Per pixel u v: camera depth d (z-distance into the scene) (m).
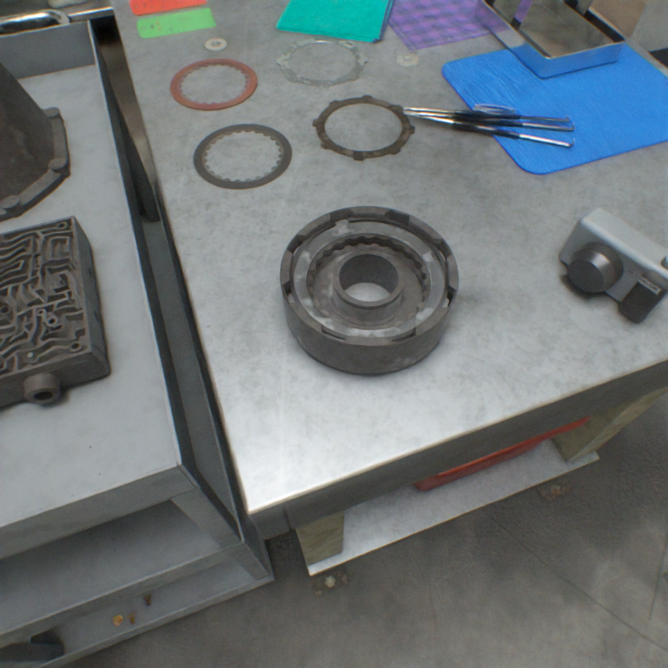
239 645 1.136
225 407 0.471
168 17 0.843
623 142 0.667
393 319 0.502
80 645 1.029
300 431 0.459
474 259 0.566
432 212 0.604
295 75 0.751
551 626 1.155
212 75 0.755
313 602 1.181
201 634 1.147
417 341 0.452
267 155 0.659
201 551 0.797
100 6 2.247
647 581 1.204
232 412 0.469
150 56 0.782
